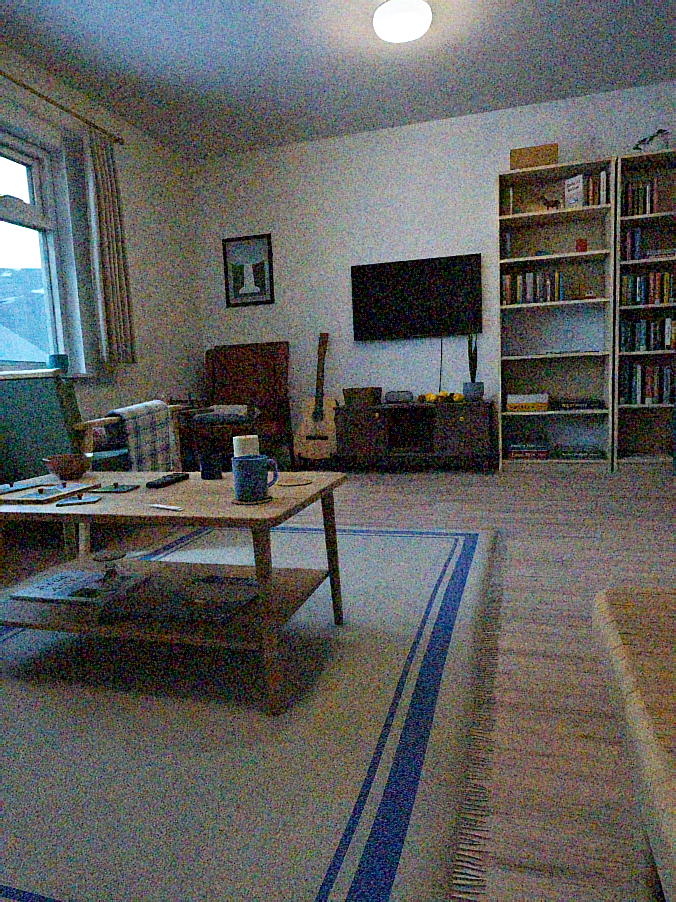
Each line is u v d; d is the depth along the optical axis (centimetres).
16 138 332.0
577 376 425.1
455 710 128.1
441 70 360.0
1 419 247.9
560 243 416.8
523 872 86.8
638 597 28.9
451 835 93.9
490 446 418.9
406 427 460.4
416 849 91.1
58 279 361.5
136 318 419.3
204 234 493.6
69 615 148.8
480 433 407.2
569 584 200.1
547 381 431.2
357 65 349.8
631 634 25.4
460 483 387.6
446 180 434.6
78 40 311.8
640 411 416.6
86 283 371.1
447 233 439.3
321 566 229.2
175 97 378.8
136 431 271.3
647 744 18.8
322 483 156.2
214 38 315.6
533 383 434.1
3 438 251.3
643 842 26.1
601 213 396.1
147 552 259.1
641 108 394.2
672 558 221.6
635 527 265.5
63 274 364.8
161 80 356.8
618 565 216.7
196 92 373.5
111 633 138.5
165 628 138.2
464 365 448.3
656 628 25.8
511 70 363.9
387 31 300.3
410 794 103.1
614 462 398.6
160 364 446.9
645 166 392.1
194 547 263.6
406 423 460.0
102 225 356.8
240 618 142.0
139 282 422.8
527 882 85.1
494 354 441.2
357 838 93.8
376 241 454.6
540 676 141.5
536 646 156.8
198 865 90.0
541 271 422.7
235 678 146.0
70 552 197.7
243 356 476.3
